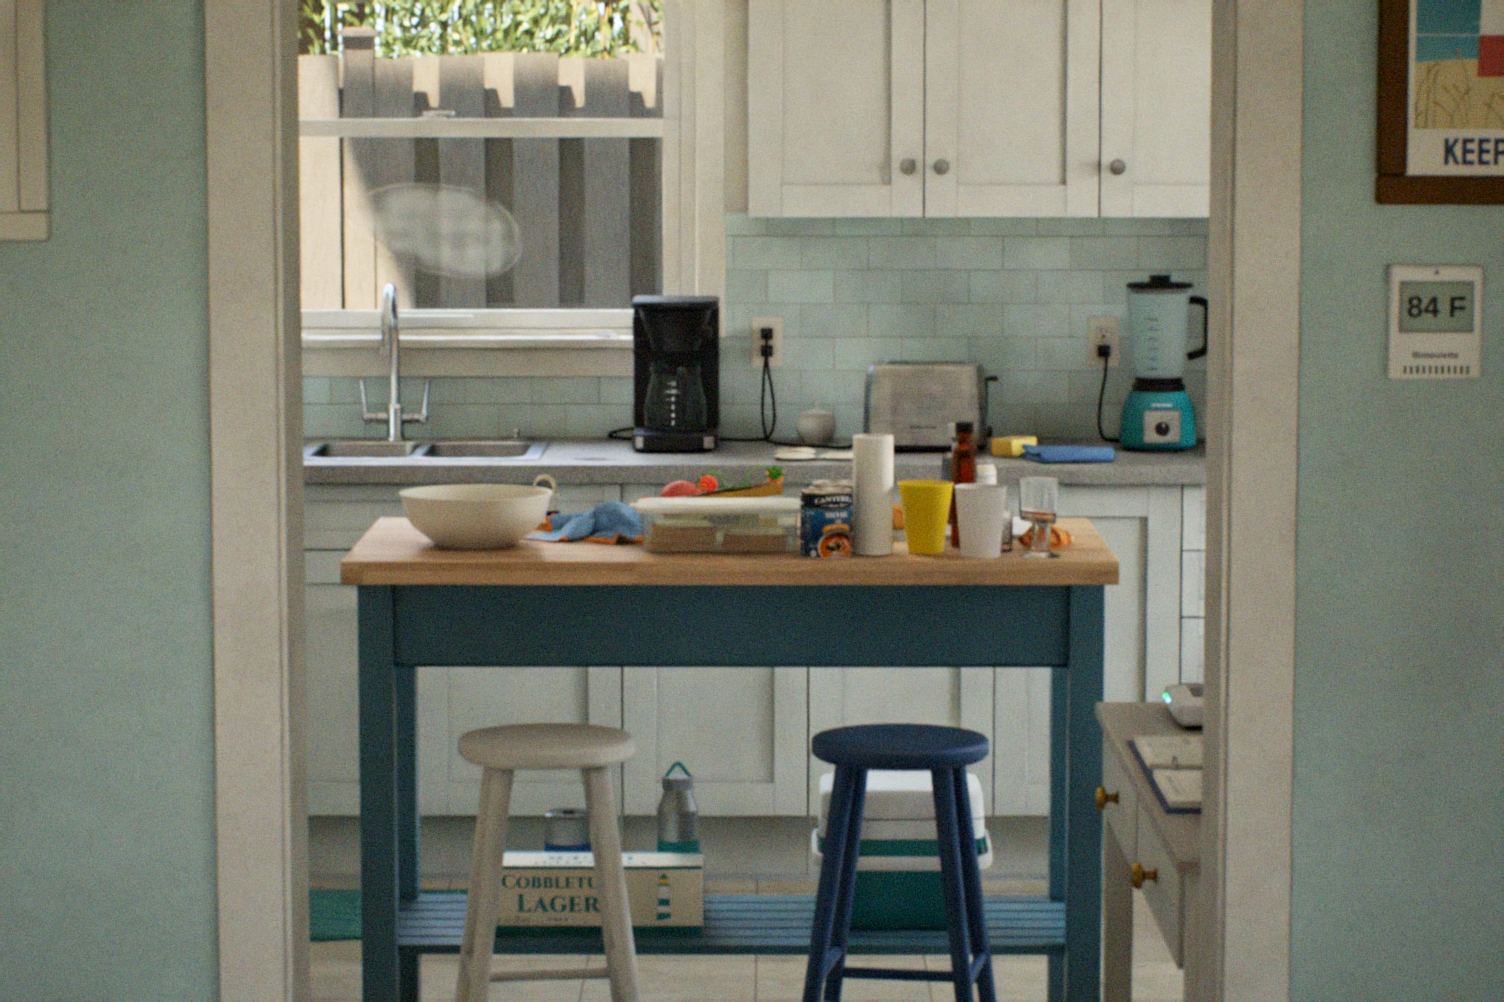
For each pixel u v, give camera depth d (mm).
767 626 6634
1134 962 7546
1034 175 8369
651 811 8260
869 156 8366
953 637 6635
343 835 8334
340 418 8754
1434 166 3665
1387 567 3719
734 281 8718
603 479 8144
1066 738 6688
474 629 6636
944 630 6633
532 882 6780
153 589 3726
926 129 8351
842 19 8334
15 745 3743
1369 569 3719
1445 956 3760
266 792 3732
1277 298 3678
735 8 8654
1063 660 6638
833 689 8230
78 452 3712
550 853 6887
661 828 6993
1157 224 8700
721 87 8659
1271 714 3721
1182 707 5426
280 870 3741
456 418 8753
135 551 3722
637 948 6713
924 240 8706
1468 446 3706
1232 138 3674
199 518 3718
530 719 8248
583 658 6641
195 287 3694
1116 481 8140
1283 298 3678
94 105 3676
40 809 3749
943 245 8707
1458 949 3759
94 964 3766
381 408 8752
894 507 6803
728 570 6432
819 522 6451
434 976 7426
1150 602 8208
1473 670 3729
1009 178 8369
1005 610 6629
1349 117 3673
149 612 3728
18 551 3722
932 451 8440
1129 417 8443
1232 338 3684
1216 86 3758
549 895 6782
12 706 3739
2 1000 3770
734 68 8668
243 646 3717
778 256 8711
